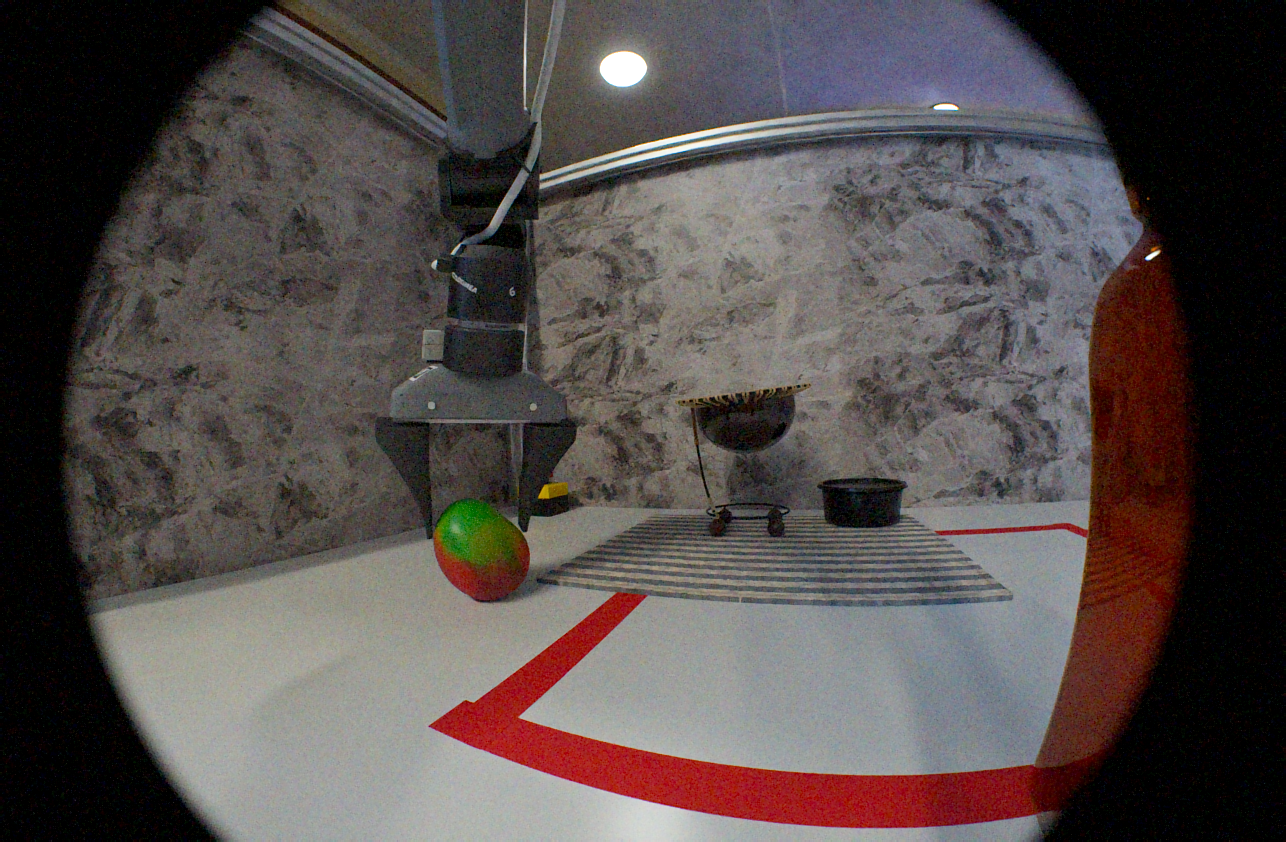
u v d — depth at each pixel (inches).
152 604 9.30
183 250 11.73
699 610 12.35
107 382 9.25
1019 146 20.07
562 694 8.06
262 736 5.27
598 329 32.83
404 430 11.27
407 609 12.36
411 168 23.87
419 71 76.04
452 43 6.27
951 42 60.47
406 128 22.45
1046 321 20.80
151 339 10.95
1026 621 8.20
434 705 7.35
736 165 28.34
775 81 87.79
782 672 8.41
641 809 4.89
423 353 12.90
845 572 14.03
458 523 12.54
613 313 32.33
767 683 8.05
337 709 6.68
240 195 13.78
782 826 4.29
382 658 9.05
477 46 6.46
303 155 16.52
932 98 81.99
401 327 24.39
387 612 11.98
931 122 21.41
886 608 10.91
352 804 4.36
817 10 62.17
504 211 10.12
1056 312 20.43
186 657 7.00
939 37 60.29
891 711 6.35
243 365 15.19
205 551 13.16
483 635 10.82
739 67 83.93
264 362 16.21
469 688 8.12
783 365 27.91
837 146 25.49
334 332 19.92
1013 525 17.36
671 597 13.53
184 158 10.62
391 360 23.75
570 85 90.61
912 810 3.98
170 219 10.82
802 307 27.26
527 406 12.65
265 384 16.31
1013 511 20.26
